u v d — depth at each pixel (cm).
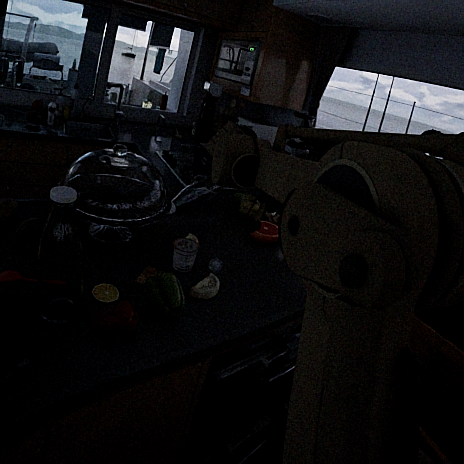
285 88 198.5
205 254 86.2
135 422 47.9
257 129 204.9
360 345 8.1
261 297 72.4
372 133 30.5
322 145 153.1
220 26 207.4
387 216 13.2
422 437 66.6
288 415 17.6
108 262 70.9
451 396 146.2
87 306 54.9
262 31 188.7
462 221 13.5
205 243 92.1
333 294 15.4
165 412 52.3
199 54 240.5
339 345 8.4
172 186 129.3
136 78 623.0
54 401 35.4
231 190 141.2
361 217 11.3
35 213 80.5
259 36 189.5
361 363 7.9
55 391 36.5
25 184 146.7
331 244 12.7
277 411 85.1
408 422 11.5
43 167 148.9
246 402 69.5
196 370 53.9
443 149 21.3
